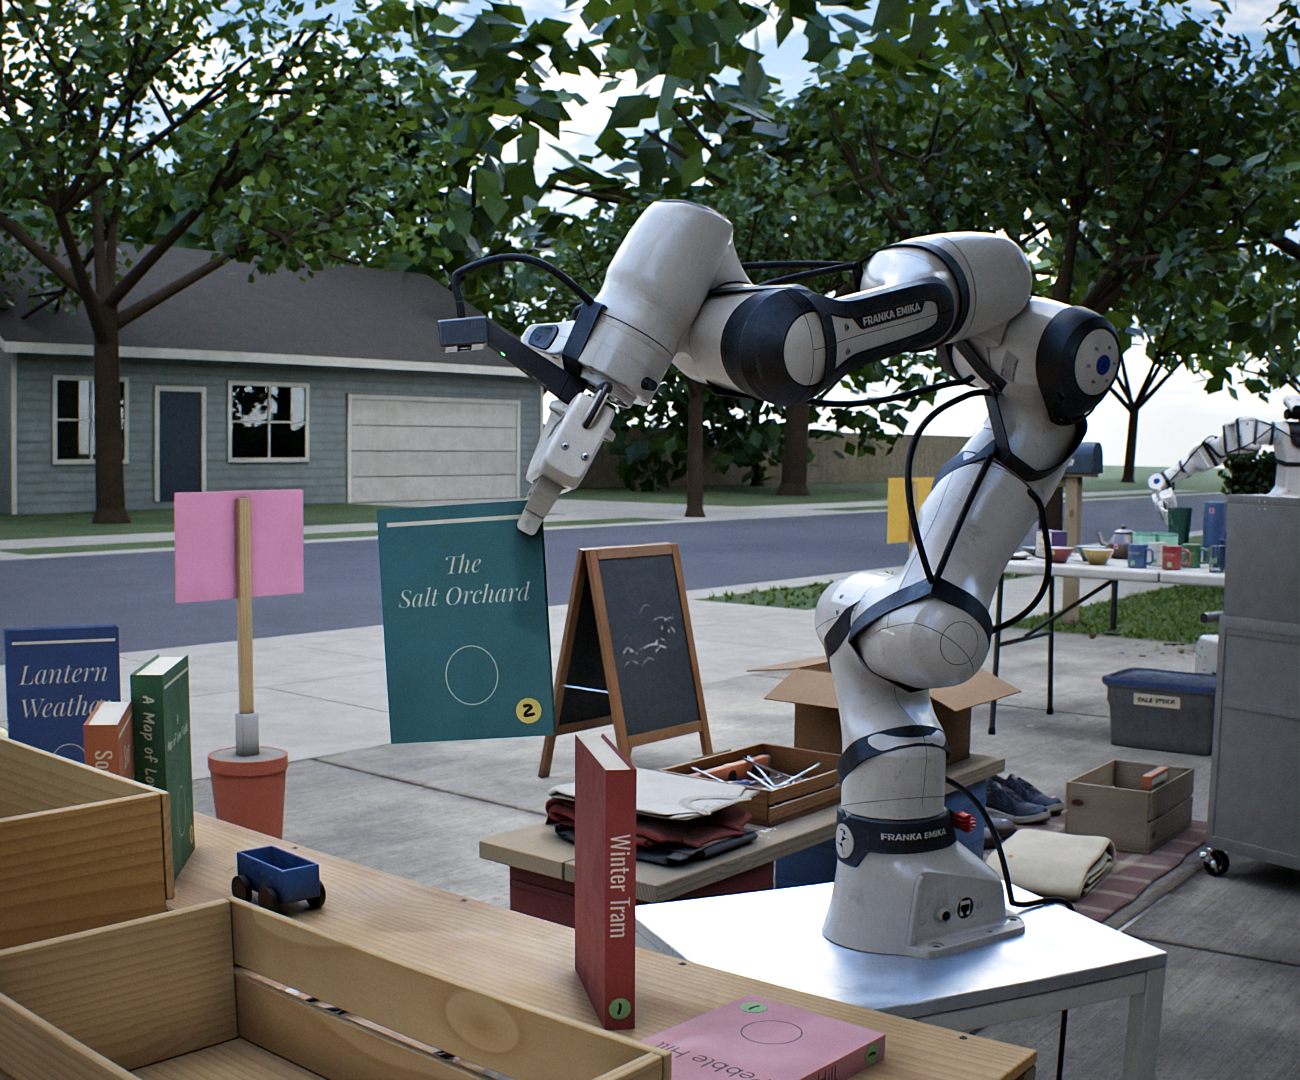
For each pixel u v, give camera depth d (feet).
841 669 5.094
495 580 4.096
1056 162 46.523
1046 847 13.210
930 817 4.945
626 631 17.013
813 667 11.836
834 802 10.354
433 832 14.835
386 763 18.059
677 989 4.015
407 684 4.086
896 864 4.906
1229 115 42.295
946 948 4.859
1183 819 14.626
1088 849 13.034
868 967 4.759
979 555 4.887
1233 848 12.940
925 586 4.707
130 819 3.500
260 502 13.456
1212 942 11.283
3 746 4.144
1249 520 12.783
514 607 4.093
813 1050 3.425
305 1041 3.303
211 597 13.077
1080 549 20.031
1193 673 19.569
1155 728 18.933
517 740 19.653
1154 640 30.311
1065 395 4.783
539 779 17.345
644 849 8.980
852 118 50.096
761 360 3.990
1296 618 12.363
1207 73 41.229
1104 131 46.092
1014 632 31.693
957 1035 3.661
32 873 3.287
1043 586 5.061
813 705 11.013
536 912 9.340
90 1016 3.147
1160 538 19.576
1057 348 4.725
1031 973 4.665
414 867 13.556
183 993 3.348
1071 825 14.353
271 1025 3.387
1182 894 12.616
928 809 4.934
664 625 17.558
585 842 3.972
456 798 16.320
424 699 4.084
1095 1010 9.946
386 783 16.975
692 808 8.949
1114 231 45.997
